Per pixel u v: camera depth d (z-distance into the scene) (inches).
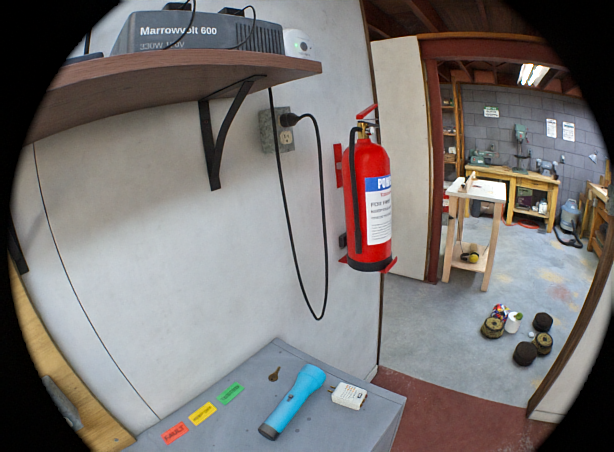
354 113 33.98
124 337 15.66
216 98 18.46
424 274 93.34
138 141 14.68
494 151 136.39
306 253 31.12
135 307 16.38
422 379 55.27
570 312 58.29
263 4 18.80
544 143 111.01
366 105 36.08
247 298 25.22
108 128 12.66
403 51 65.99
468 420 41.15
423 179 80.48
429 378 55.04
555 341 51.12
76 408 10.92
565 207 106.11
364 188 29.06
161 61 7.71
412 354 63.51
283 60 12.53
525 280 81.39
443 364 57.99
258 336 27.15
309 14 23.63
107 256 14.32
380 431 16.99
